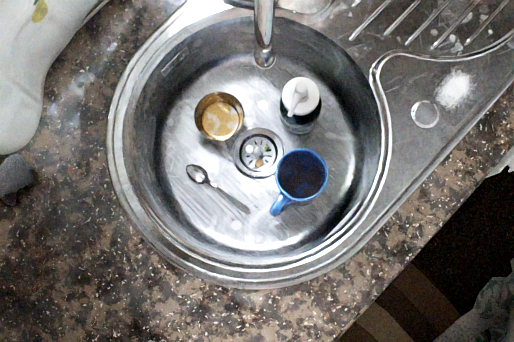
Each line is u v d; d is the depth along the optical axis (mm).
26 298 859
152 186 958
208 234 1020
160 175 1028
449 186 866
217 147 1045
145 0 917
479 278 1735
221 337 845
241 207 1026
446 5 908
